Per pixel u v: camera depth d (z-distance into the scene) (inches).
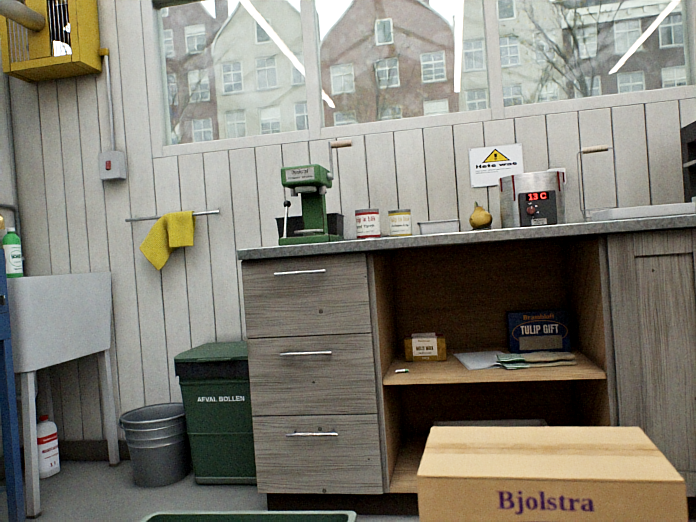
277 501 76.32
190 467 96.35
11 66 98.30
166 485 89.09
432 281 91.28
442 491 30.39
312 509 75.45
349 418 71.88
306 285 72.54
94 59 99.86
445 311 91.00
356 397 71.66
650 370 65.55
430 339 81.46
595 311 70.45
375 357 71.86
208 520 42.09
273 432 73.78
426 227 84.21
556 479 29.01
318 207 81.15
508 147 89.30
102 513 80.37
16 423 75.30
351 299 71.51
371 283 71.75
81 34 96.71
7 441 74.37
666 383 65.26
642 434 34.40
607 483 28.44
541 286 88.21
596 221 71.16
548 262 87.94
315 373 72.57
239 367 84.73
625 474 28.79
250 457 86.07
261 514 41.47
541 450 32.93
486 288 89.75
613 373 66.70
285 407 73.41
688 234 64.22
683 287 64.72
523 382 89.01
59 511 82.12
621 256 65.57
